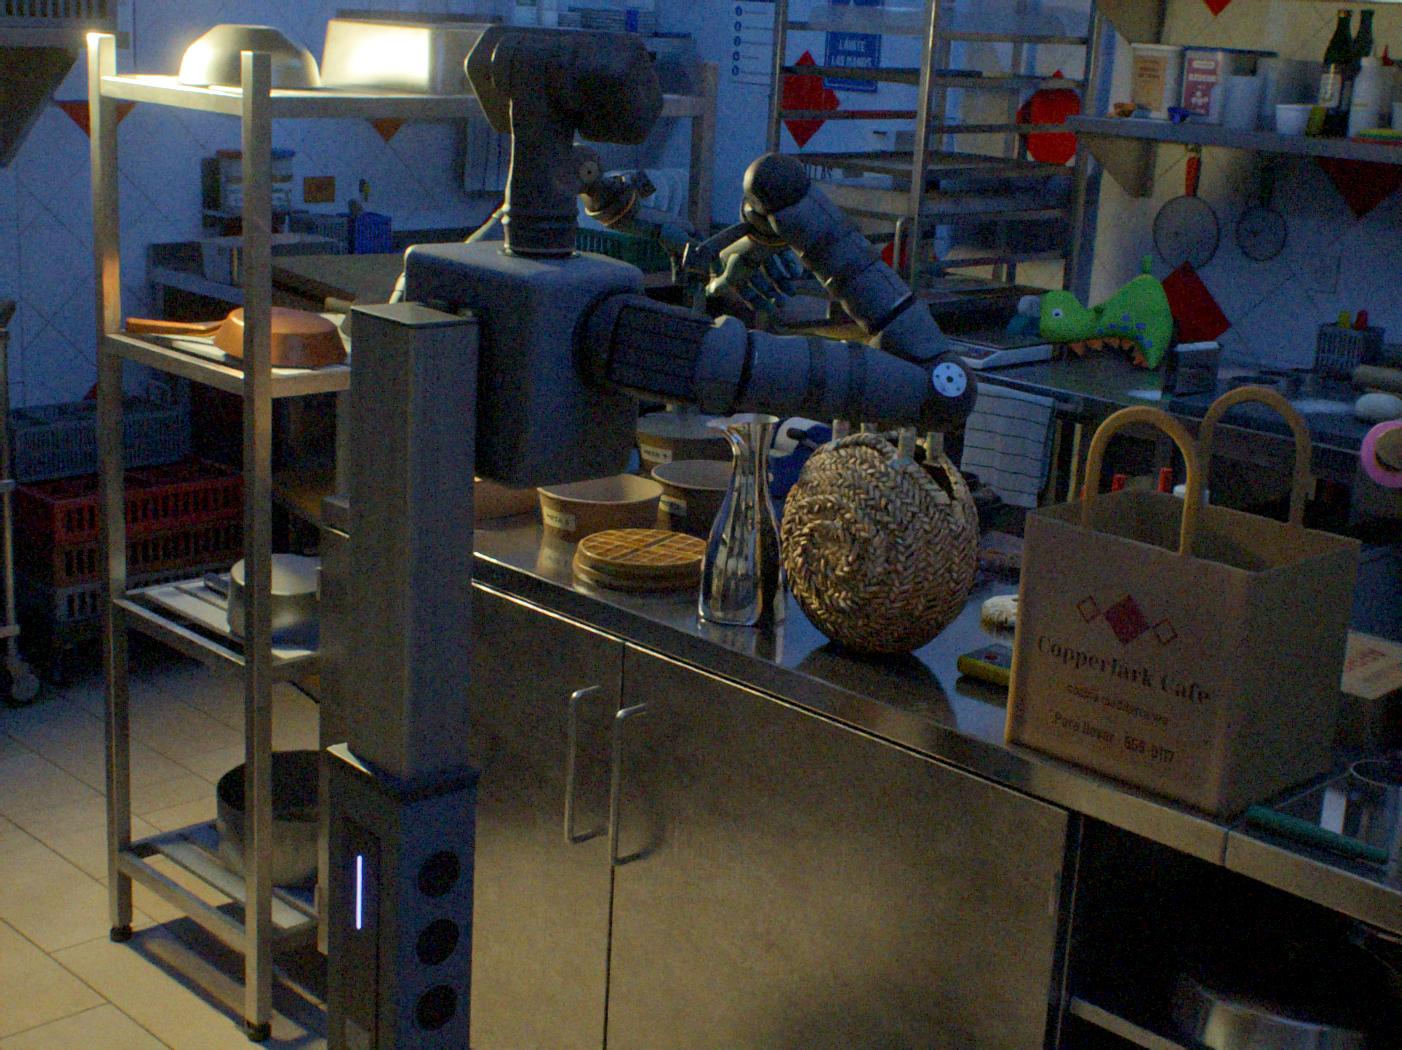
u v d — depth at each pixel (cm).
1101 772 202.9
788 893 235.1
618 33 193.7
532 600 262.0
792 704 231.0
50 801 397.0
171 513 463.5
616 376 186.4
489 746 272.9
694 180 338.2
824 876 230.4
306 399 482.4
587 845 260.8
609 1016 262.6
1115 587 198.6
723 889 243.1
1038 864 207.8
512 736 268.9
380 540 194.4
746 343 187.6
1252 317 474.8
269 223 280.9
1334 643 201.5
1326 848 187.4
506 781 271.3
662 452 318.2
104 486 321.1
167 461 487.8
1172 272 488.7
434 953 202.7
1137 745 199.4
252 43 296.0
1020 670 208.4
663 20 601.0
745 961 242.1
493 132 567.9
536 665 263.0
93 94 305.7
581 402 192.8
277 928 315.2
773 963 238.7
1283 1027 198.0
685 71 597.4
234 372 290.2
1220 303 480.4
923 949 221.0
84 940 341.5
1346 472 381.3
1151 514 218.2
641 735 249.9
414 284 201.0
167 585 334.1
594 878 260.7
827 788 228.1
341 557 292.2
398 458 190.0
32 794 399.8
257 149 277.0
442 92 303.6
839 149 558.9
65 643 449.3
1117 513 217.3
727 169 590.8
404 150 557.2
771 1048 241.1
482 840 277.2
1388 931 218.7
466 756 201.2
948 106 529.8
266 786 302.2
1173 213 486.1
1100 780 201.6
